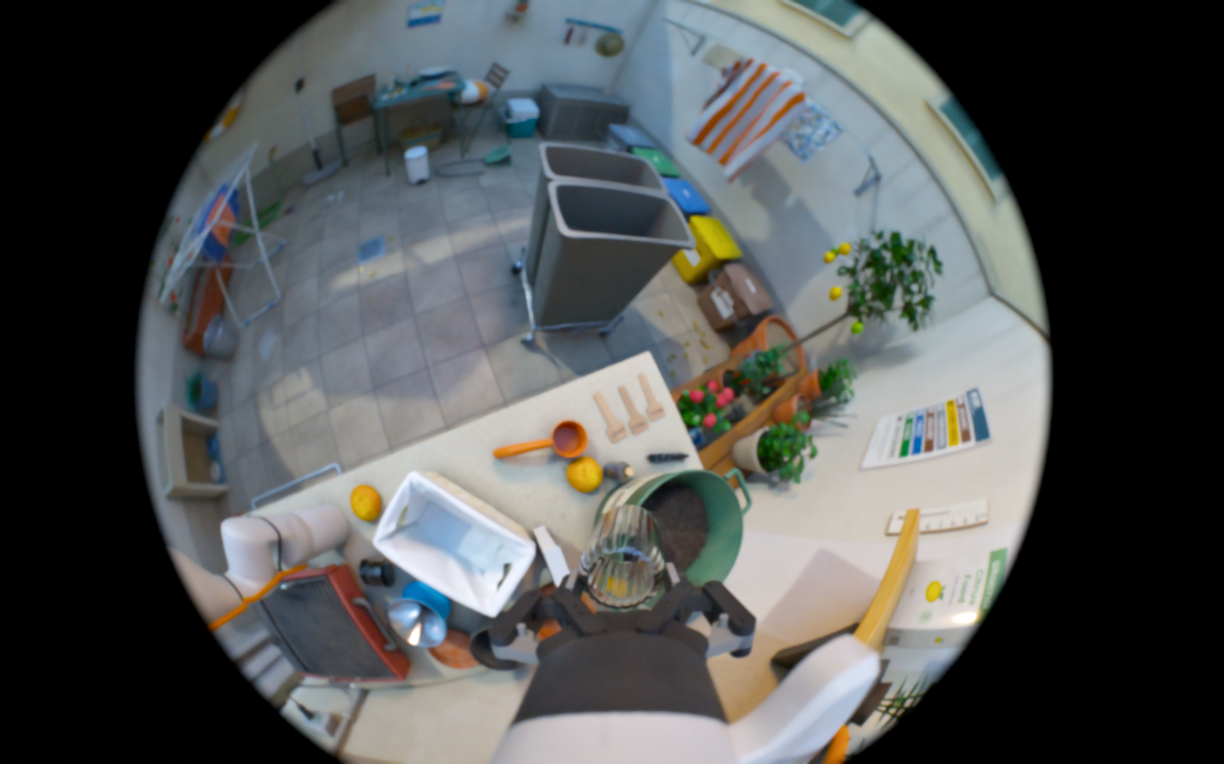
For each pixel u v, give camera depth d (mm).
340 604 254
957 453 218
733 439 903
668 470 643
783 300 1754
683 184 1814
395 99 910
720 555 448
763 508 670
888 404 646
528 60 1402
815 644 144
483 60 1227
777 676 174
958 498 151
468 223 1615
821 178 1072
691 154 1827
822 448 756
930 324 774
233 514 531
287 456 884
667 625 102
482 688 315
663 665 56
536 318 1373
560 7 838
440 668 335
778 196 1415
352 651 218
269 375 924
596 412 628
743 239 1843
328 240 1241
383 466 452
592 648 68
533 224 1144
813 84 654
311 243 1184
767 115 854
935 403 400
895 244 634
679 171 2027
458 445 517
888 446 473
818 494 555
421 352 1323
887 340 1100
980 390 220
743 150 1095
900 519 260
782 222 1492
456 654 362
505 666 89
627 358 1693
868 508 369
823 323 1519
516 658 91
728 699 177
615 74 1831
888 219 805
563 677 54
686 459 666
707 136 1237
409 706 209
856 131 656
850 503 431
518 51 1259
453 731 165
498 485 521
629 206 958
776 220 1525
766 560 460
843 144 795
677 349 1834
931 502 217
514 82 1617
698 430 1696
